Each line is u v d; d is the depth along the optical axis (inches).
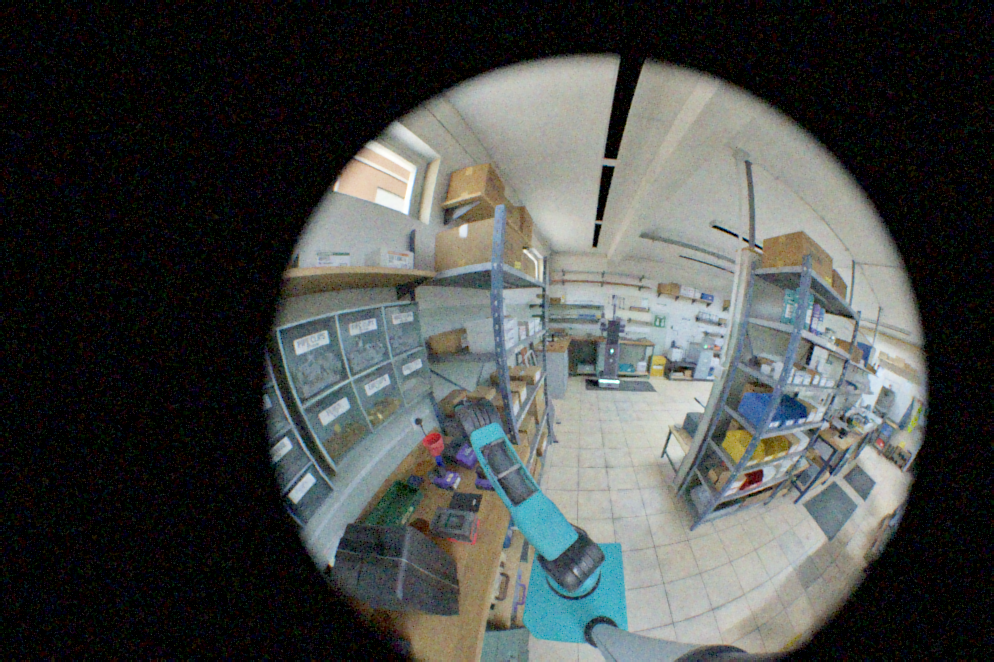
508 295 71.98
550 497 58.75
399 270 13.52
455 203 22.45
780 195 23.11
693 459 52.20
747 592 23.27
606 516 53.40
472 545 16.11
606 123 17.26
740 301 33.24
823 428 40.44
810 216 22.63
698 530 46.33
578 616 10.30
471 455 28.96
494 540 17.63
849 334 35.51
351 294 10.97
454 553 14.28
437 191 18.67
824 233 24.62
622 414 113.64
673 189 34.27
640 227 65.85
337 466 7.86
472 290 44.84
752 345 37.28
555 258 142.11
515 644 11.53
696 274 151.21
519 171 34.98
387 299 18.08
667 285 148.26
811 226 26.52
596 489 63.66
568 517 52.23
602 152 27.98
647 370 188.12
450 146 13.42
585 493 61.72
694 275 151.70
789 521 39.21
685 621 21.21
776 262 22.57
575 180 43.37
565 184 45.69
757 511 47.92
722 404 42.08
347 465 11.13
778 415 30.43
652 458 79.65
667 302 163.30
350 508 9.44
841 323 33.71
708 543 41.38
